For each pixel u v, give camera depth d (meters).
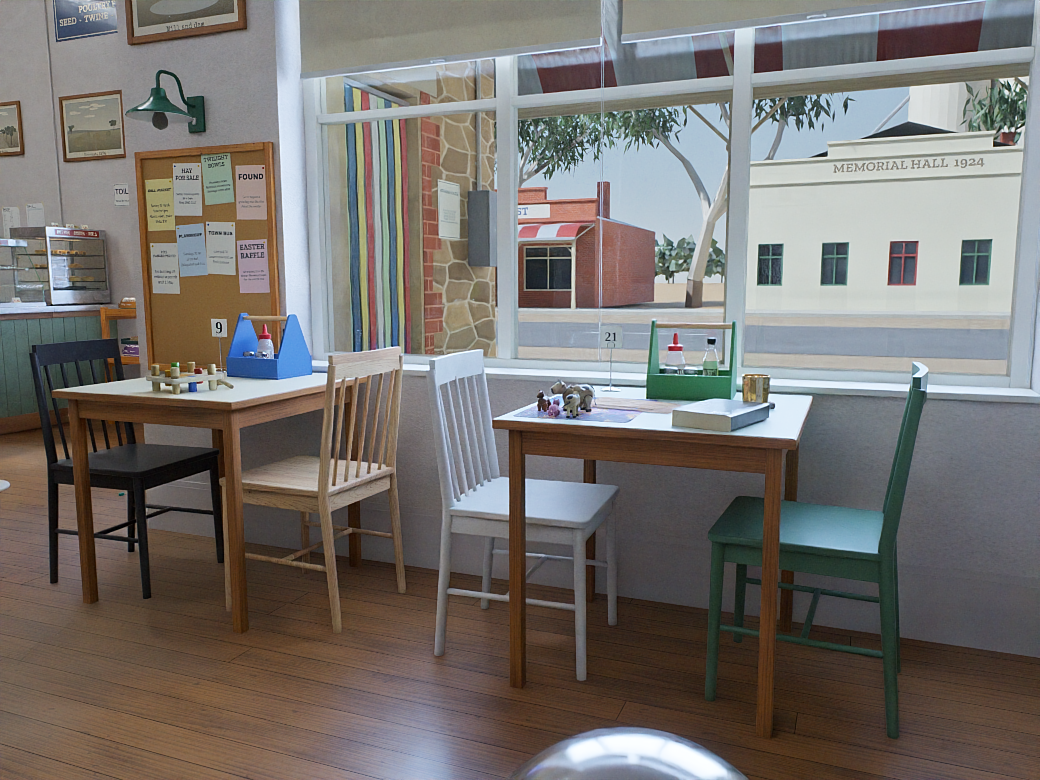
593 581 2.833
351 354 2.555
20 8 6.848
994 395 2.366
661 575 2.825
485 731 2.028
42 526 3.749
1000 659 2.406
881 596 1.965
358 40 3.135
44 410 2.951
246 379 3.016
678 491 2.773
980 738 1.993
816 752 1.935
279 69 3.184
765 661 1.972
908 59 2.511
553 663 2.386
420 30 3.033
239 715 2.108
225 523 2.729
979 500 2.432
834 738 1.993
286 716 2.102
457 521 2.364
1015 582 2.419
